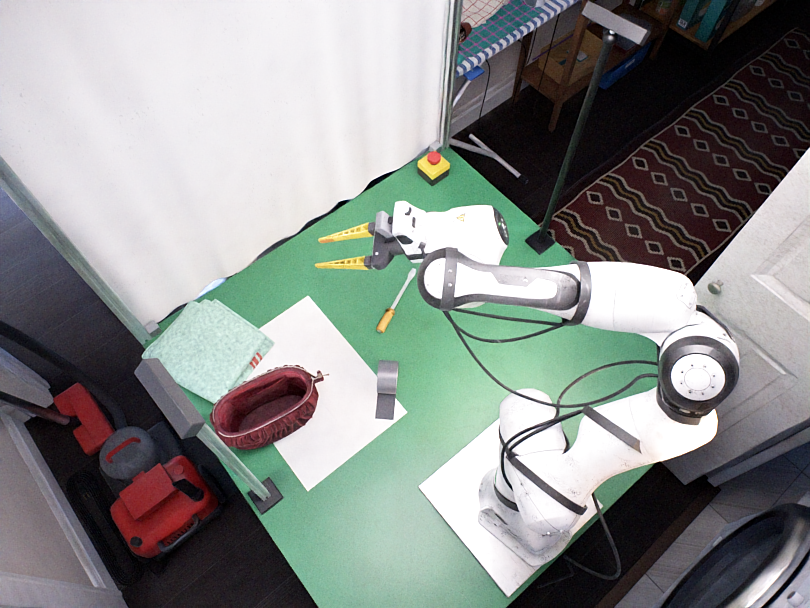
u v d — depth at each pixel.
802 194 1.146
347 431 1.493
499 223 1.056
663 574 1.993
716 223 2.632
